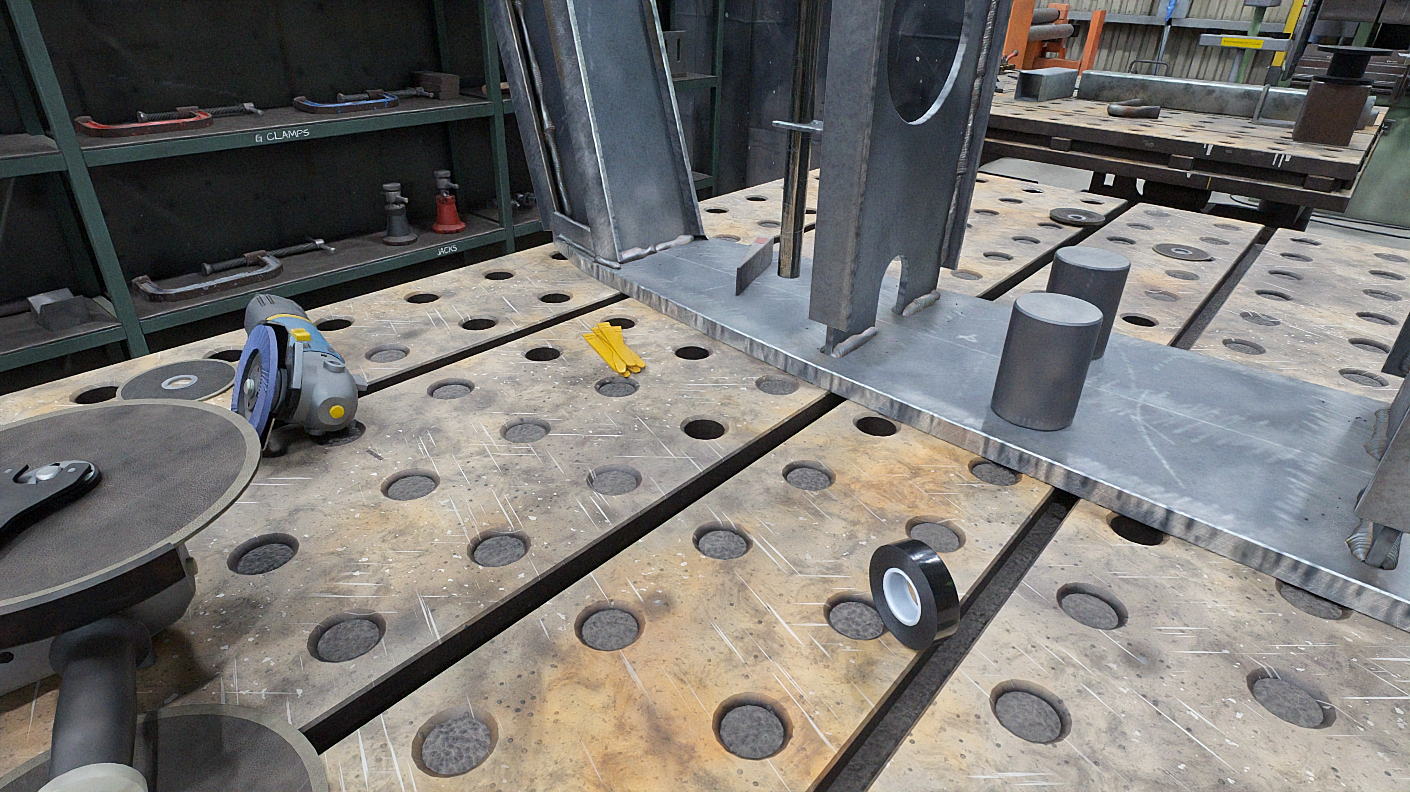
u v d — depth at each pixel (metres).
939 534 0.668
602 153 1.123
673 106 1.195
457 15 2.313
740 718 0.498
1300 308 1.153
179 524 0.442
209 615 0.554
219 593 0.574
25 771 0.443
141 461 0.494
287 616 0.556
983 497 0.710
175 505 0.457
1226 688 0.526
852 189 0.790
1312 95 2.342
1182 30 6.825
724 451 0.763
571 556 0.623
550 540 0.638
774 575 0.610
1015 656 0.545
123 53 1.749
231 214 2.024
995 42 0.932
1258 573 0.630
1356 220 4.710
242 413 0.733
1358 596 0.590
